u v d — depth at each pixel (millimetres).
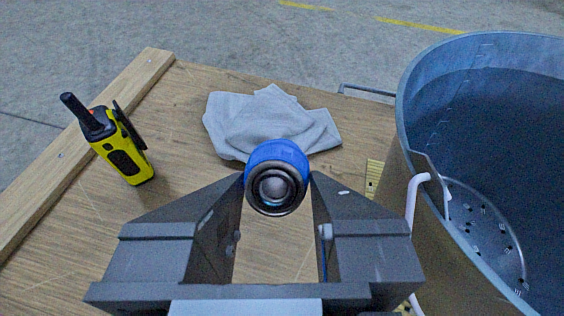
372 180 437
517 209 380
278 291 69
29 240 366
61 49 1771
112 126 317
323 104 541
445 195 149
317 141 472
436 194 155
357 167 456
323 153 470
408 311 329
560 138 317
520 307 129
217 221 110
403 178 213
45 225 379
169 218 90
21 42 1798
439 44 257
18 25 1911
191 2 2194
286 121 462
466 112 345
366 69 1773
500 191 394
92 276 343
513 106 326
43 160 420
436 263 200
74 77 1619
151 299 68
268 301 67
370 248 80
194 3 2187
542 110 315
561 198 332
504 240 381
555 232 336
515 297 131
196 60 1759
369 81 1704
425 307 290
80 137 448
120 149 338
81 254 358
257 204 157
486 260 364
